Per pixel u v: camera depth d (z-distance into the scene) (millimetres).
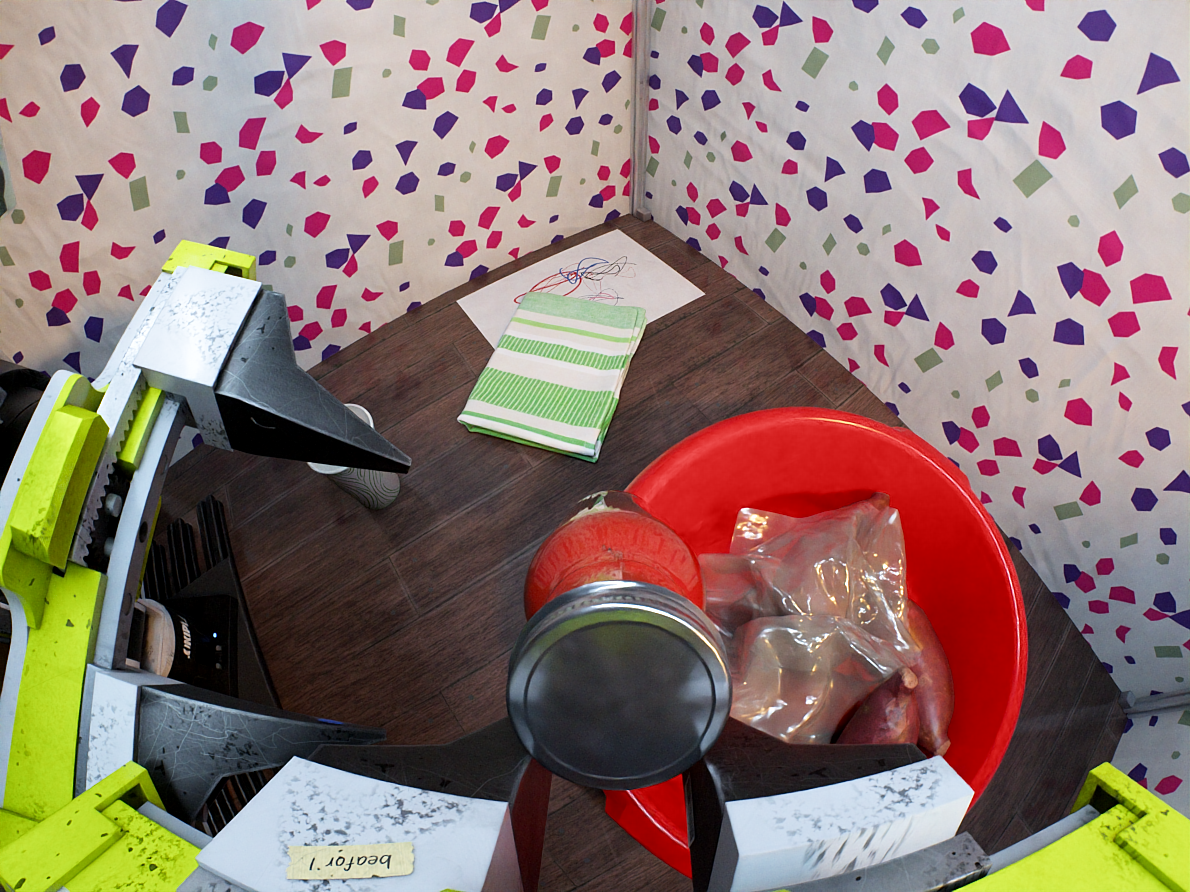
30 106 150
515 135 557
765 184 537
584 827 327
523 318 633
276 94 331
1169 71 103
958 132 290
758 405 564
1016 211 284
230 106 306
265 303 113
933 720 276
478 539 481
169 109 260
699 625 73
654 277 691
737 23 401
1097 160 189
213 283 103
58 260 257
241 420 108
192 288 99
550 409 547
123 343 90
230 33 248
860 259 482
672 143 626
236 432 113
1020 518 424
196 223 367
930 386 482
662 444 537
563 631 73
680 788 328
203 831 737
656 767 71
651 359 604
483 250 675
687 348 614
